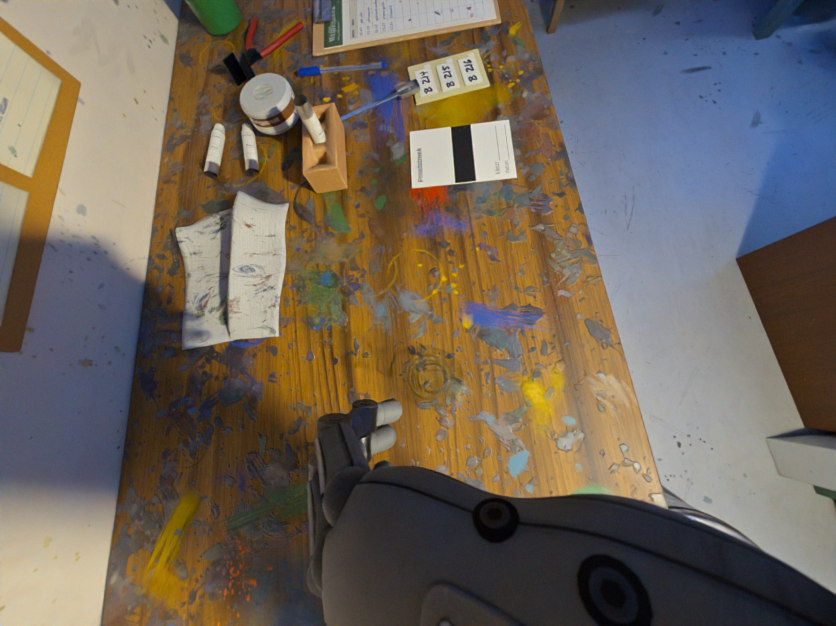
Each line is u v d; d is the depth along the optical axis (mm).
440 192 418
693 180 1316
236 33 543
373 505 61
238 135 484
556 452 325
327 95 484
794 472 980
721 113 1379
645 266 1250
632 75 1481
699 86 1425
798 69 1389
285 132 475
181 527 349
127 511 360
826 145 1289
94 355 367
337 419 108
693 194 1301
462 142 431
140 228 447
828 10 1447
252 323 397
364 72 487
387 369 367
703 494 1040
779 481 1025
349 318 388
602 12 1596
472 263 388
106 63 428
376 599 53
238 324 395
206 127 496
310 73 489
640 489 308
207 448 368
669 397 1123
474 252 391
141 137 468
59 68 360
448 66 465
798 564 967
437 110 452
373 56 493
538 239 385
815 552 970
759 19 1478
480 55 469
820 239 945
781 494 1016
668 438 1091
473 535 50
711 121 1375
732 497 1029
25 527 290
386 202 424
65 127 358
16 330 294
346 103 475
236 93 507
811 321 995
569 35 1584
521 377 347
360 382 366
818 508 996
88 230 378
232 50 534
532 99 438
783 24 1456
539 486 319
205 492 355
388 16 504
